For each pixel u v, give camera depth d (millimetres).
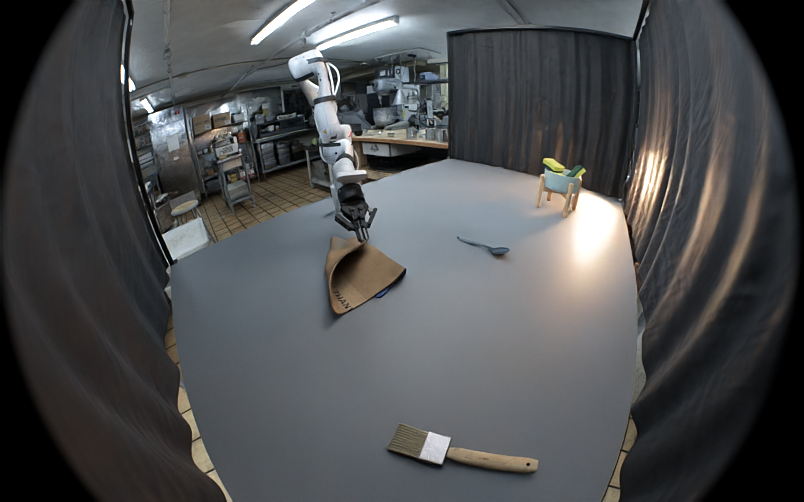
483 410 316
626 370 303
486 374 374
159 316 413
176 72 1577
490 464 225
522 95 1302
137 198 516
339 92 5849
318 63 609
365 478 229
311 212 1029
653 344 285
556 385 327
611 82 872
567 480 175
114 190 309
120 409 107
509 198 1094
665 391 166
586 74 956
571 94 1082
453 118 1740
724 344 81
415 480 226
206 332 444
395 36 2329
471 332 462
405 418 316
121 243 320
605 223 847
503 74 1321
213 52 1548
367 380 380
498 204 1031
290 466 232
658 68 402
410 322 496
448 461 249
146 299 376
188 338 419
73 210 127
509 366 382
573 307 482
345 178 673
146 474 62
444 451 254
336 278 619
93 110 179
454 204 1039
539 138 1363
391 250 742
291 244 795
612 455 176
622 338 371
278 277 638
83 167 174
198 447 625
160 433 158
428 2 1369
